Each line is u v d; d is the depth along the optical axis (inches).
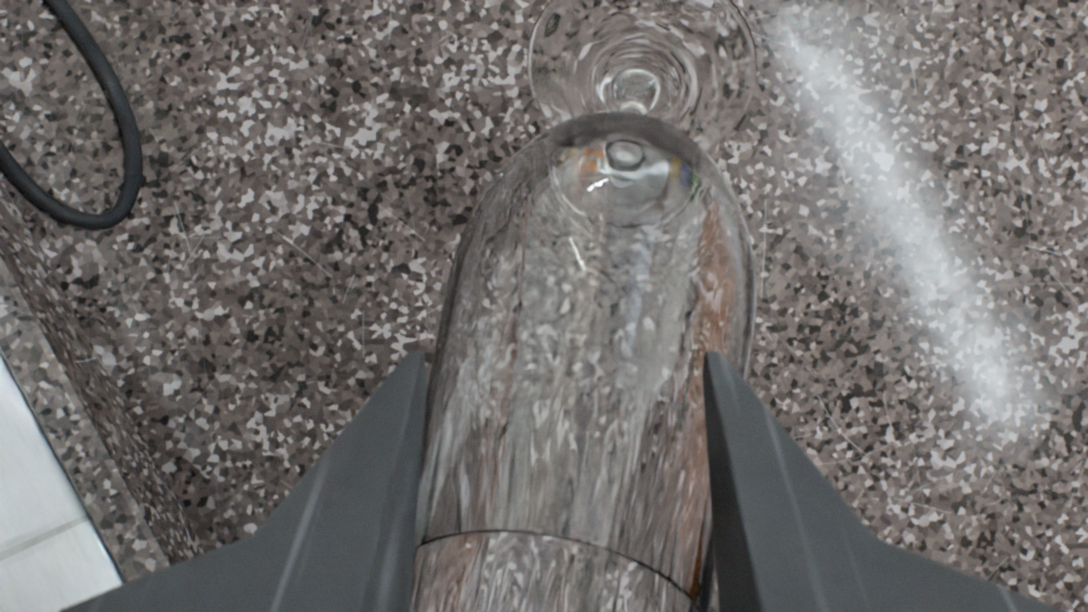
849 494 15.81
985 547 15.89
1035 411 15.99
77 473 13.73
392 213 15.60
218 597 4.31
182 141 15.48
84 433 13.75
